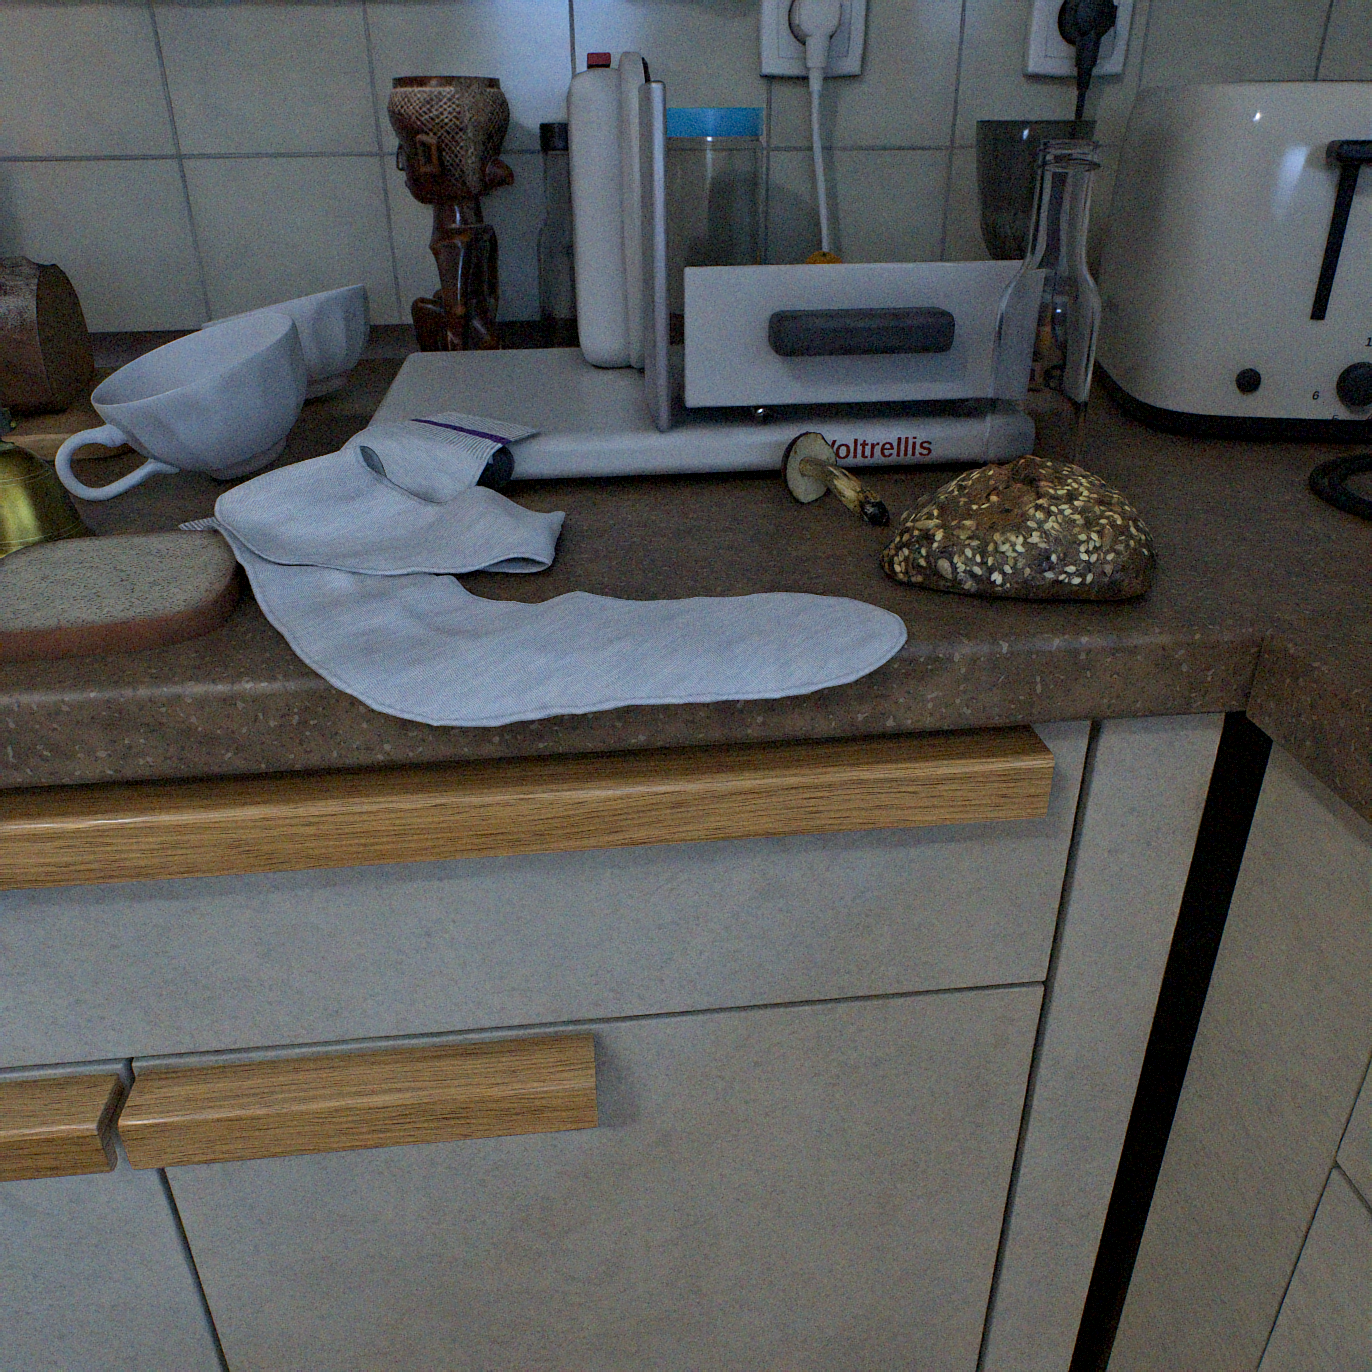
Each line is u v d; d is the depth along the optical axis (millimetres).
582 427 592
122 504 579
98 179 852
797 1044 533
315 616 435
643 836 434
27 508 501
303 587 463
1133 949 530
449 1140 495
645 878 480
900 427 597
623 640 419
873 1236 603
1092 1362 1070
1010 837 492
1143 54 894
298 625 430
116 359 898
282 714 405
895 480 607
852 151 902
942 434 599
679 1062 530
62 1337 569
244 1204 540
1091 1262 635
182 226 873
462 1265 577
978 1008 536
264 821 412
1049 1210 610
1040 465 474
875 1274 618
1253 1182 501
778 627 429
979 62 883
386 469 567
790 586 473
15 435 643
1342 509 557
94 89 825
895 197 922
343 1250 562
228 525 498
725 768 433
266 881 459
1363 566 490
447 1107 486
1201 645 435
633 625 432
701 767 434
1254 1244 502
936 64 881
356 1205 549
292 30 823
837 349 547
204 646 424
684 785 426
